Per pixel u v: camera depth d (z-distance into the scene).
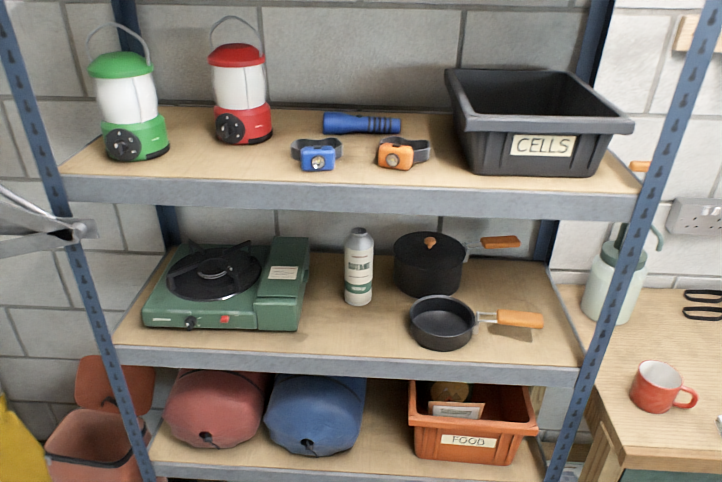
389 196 0.872
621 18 1.104
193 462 1.312
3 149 1.351
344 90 1.219
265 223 1.423
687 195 1.309
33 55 1.217
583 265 1.435
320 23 1.144
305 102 1.241
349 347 1.104
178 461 1.313
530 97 1.117
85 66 1.224
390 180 0.885
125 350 1.100
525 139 0.855
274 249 1.263
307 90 1.224
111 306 1.615
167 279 1.196
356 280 1.183
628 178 0.904
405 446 1.359
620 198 0.850
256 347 1.101
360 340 1.123
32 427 1.956
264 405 1.371
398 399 1.494
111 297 1.595
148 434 1.576
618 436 1.028
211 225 1.437
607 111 0.885
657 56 1.140
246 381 1.331
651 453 0.993
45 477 1.720
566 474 1.668
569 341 1.129
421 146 0.980
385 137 1.064
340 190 0.872
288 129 1.099
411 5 1.118
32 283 1.584
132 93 0.885
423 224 1.397
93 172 0.898
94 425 1.659
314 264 1.373
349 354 1.086
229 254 1.292
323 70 1.197
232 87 0.959
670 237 1.374
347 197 0.878
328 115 1.050
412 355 1.086
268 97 1.242
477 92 1.117
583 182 0.887
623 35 1.122
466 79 1.106
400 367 1.080
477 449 1.276
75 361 1.754
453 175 0.906
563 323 1.180
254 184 0.875
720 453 0.995
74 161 0.938
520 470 1.303
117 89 0.875
